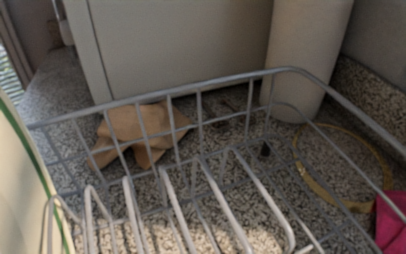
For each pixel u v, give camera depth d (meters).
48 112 0.377
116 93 0.331
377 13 0.264
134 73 0.322
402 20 0.232
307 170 0.280
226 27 0.330
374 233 0.205
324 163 0.288
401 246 0.171
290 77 0.303
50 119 0.167
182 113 0.371
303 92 0.311
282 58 0.296
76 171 0.276
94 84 0.307
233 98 0.405
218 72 0.381
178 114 0.338
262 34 0.363
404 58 0.248
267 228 0.222
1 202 0.106
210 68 0.370
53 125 0.348
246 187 0.263
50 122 0.167
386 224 0.192
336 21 0.237
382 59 0.282
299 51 0.273
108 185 0.237
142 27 0.282
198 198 0.230
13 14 0.535
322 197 0.247
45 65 0.549
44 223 0.139
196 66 0.357
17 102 0.748
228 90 0.425
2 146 0.114
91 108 0.177
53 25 0.598
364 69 0.302
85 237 0.188
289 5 0.248
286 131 0.338
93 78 0.301
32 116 0.369
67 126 0.346
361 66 0.308
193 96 0.409
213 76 0.383
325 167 0.283
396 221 0.190
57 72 0.508
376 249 0.172
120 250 0.202
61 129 0.340
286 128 0.343
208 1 0.292
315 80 0.217
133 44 0.293
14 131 0.129
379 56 0.285
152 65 0.326
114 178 0.270
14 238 0.106
